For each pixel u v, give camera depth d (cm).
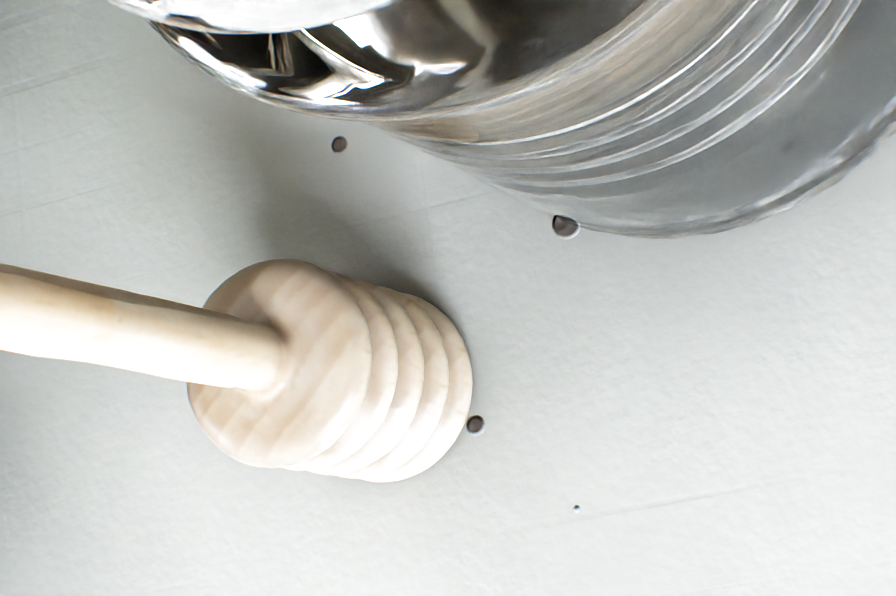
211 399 20.3
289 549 22.6
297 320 20.0
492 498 21.7
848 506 20.0
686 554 20.6
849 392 20.2
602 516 21.1
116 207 24.3
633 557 20.9
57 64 25.1
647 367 21.1
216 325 18.8
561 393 21.5
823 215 20.6
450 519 21.8
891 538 19.8
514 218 22.1
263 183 23.5
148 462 23.6
